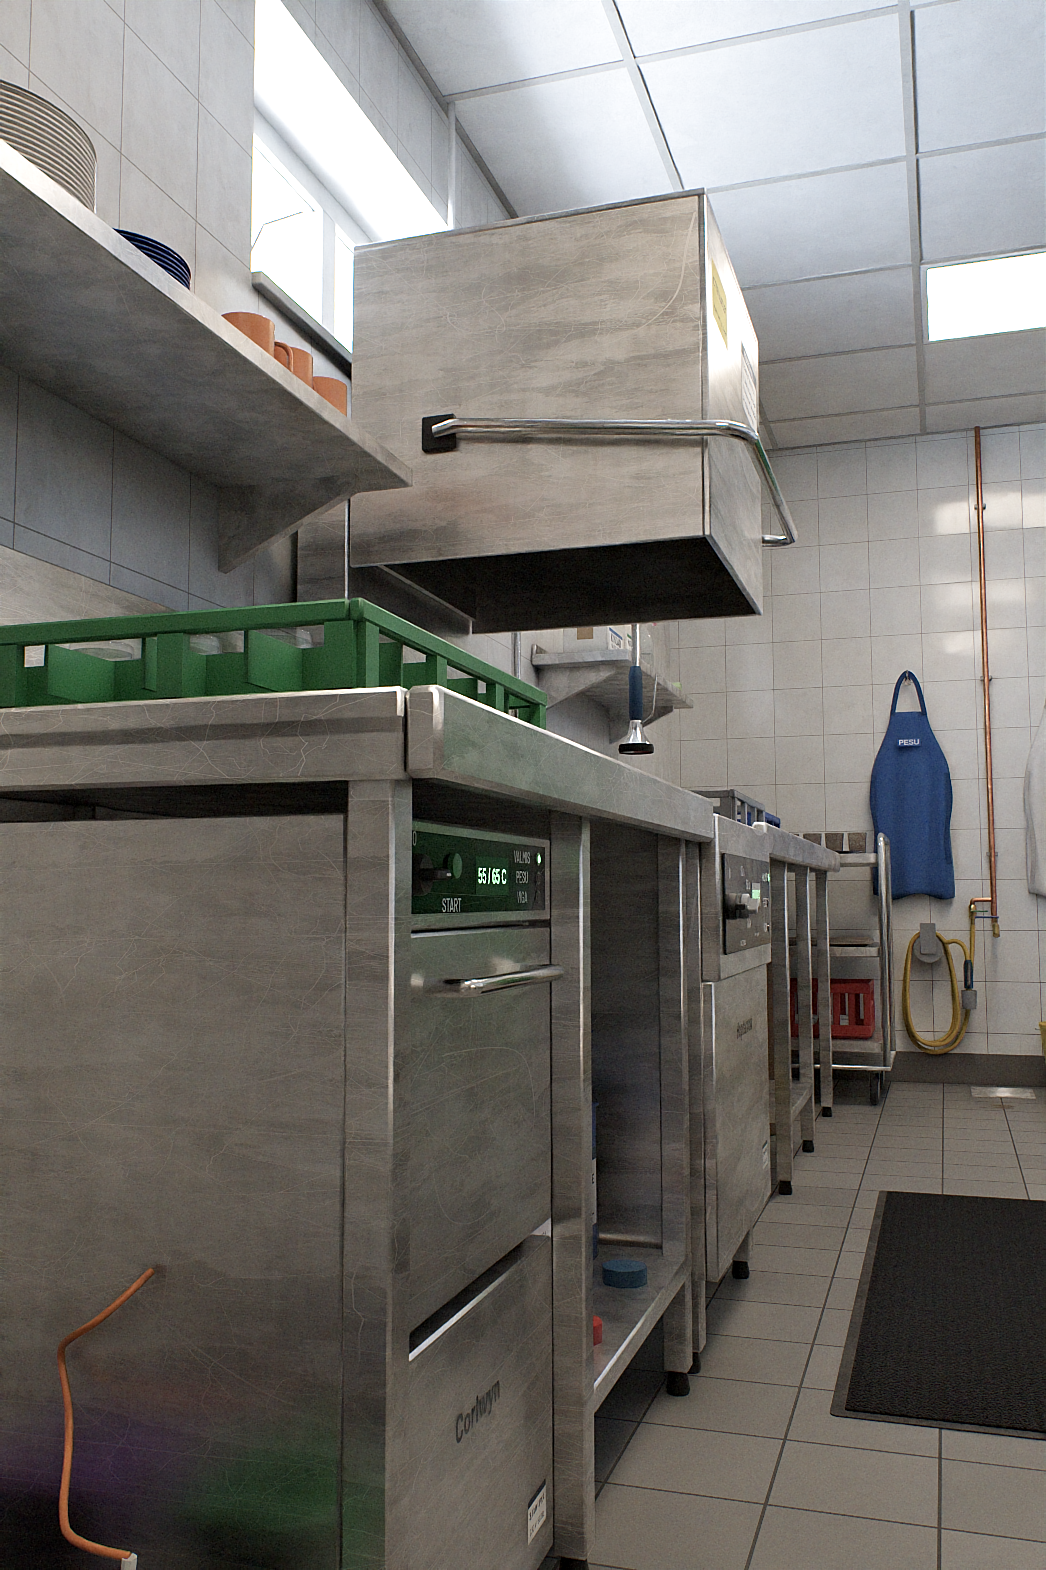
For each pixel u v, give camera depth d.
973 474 5.339
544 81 3.062
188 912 1.047
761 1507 1.576
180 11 2.057
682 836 1.847
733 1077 2.179
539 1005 1.394
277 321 2.333
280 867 1.026
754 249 3.865
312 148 2.847
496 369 2.223
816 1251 2.717
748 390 2.567
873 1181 3.387
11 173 1.207
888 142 3.320
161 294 1.442
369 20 2.765
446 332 2.258
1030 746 5.184
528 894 1.359
